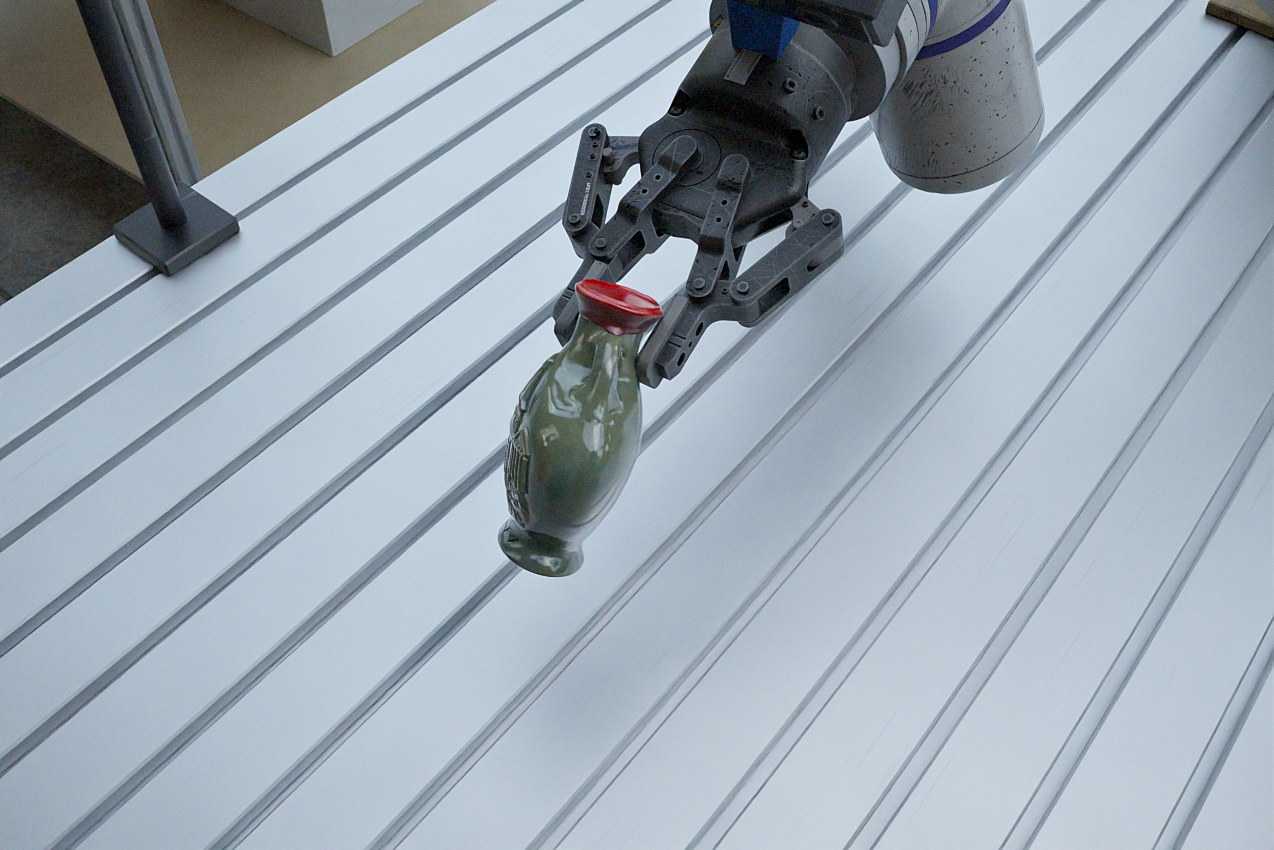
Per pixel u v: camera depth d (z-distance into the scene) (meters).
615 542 0.632
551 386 0.482
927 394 0.710
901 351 0.724
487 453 0.669
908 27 0.531
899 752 0.558
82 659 0.583
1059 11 0.974
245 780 0.545
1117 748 0.560
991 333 0.751
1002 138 0.665
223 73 1.908
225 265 0.765
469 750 0.563
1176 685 0.582
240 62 1.928
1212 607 0.610
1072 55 0.932
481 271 0.769
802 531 0.638
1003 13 0.605
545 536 0.492
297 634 0.600
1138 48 0.962
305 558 0.623
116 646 0.588
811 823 0.536
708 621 0.602
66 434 0.674
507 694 0.575
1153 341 0.732
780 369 0.713
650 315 0.481
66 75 1.903
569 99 0.884
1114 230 0.798
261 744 0.556
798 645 0.594
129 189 2.073
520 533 0.505
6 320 0.731
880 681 0.582
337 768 0.549
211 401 0.691
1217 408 0.698
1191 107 0.891
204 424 0.680
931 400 0.715
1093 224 0.802
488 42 0.931
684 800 0.542
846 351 0.727
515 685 0.578
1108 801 0.543
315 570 0.618
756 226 0.520
